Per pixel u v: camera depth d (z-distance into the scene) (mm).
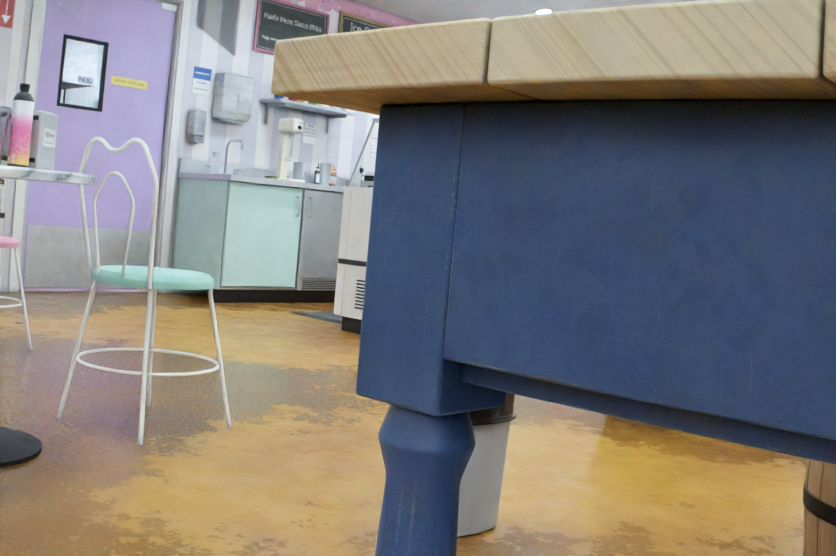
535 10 8195
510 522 2163
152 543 1809
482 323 518
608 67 412
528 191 499
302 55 556
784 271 401
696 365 429
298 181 7112
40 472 2182
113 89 6361
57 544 1736
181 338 4627
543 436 3127
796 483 2684
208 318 5535
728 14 372
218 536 1894
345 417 3169
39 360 3635
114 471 2268
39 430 2570
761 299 408
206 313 5775
